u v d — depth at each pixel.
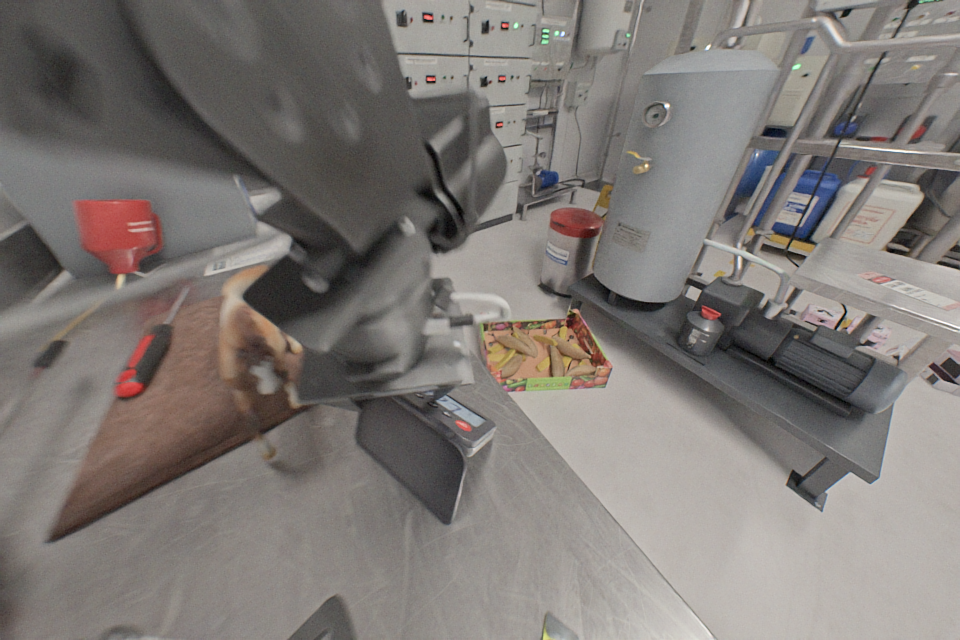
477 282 1.950
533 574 0.192
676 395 1.218
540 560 0.198
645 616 0.176
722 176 0.984
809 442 0.861
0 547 0.209
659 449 1.040
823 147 0.954
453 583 0.189
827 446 0.830
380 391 0.169
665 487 0.942
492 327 1.535
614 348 1.441
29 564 0.201
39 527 0.218
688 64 0.908
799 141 0.995
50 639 0.173
